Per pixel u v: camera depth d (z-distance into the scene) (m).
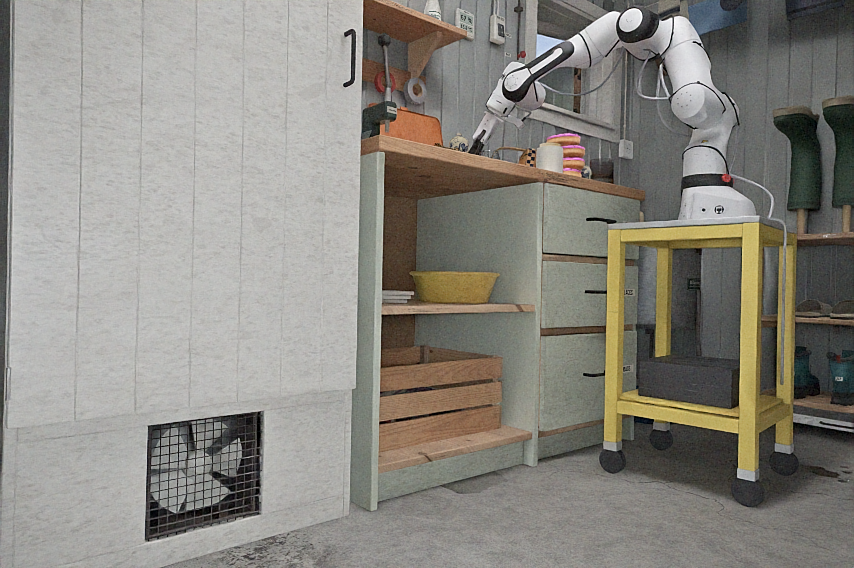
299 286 1.259
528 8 2.578
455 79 2.325
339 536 1.255
